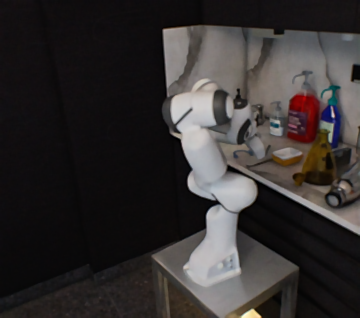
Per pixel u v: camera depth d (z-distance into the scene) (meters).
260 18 1.813
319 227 1.493
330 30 1.500
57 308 2.311
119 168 2.282
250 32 2.398
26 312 2.297
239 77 2.513
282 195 1.684
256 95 2.498
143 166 2.365
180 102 1.109
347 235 1.382
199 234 1.630
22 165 2.096
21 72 1.941
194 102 1.087
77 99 2.016
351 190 1.400
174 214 2.621
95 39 1.963
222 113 1.064
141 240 2.546
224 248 1.361
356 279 1.396
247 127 1.450
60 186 2.250
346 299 1.507
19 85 1.956
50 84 2.033
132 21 2.032
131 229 2.474
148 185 2.431
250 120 1.497
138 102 2.205
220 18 2.073
